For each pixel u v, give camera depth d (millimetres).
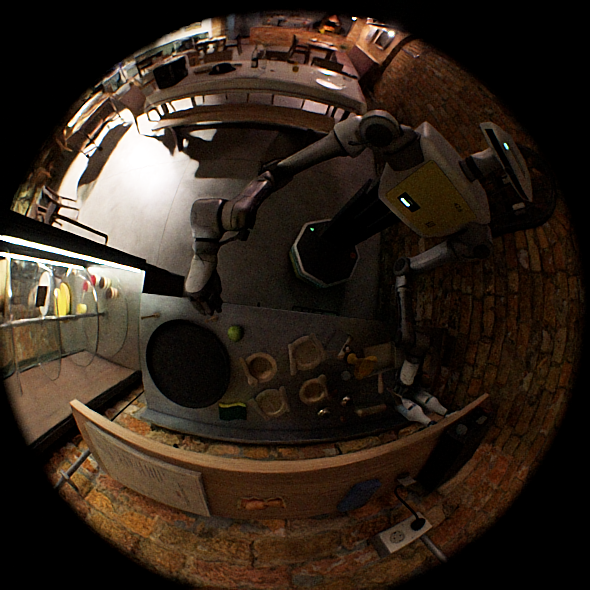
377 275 1669
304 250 1273
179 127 979
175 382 555
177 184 1292
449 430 290
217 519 211
